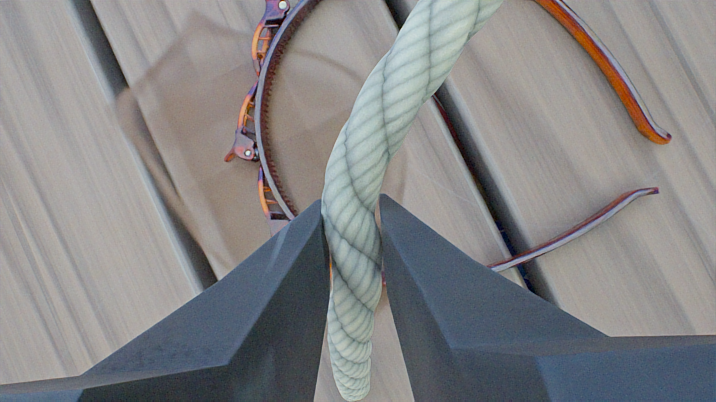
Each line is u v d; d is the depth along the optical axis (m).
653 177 0.173
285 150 0.185
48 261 0.192
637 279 0.172
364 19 0.184
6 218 0.194
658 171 0.173
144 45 0.191
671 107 0.173
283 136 0.185
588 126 0.175
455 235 0.179
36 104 0.194
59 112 0.193
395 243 0.077
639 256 0.173
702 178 0.171
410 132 0.181
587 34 0.168
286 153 0.185
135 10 0.192
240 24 0.188
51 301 0.192
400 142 0.086
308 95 0.184
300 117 0.184
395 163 0.181
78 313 0.191
